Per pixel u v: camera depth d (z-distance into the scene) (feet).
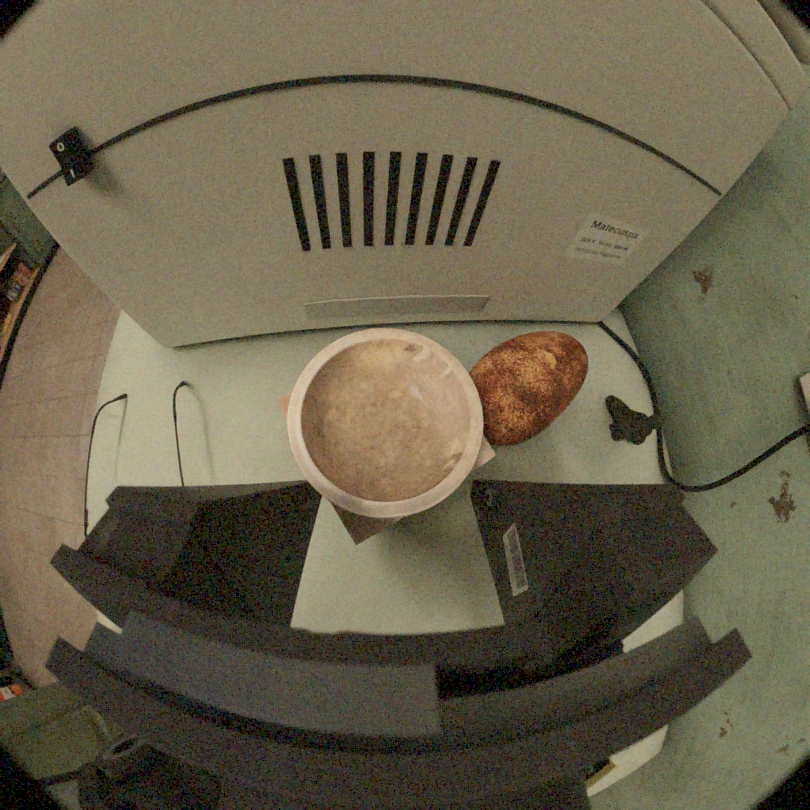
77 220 0.262
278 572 0.246
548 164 0.370
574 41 0.166
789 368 0.362
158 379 0.720
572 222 0.492
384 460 0.417
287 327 0.745
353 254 0.545
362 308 0.712
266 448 0.696
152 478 0.623
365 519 0.401
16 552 1.689
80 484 2.488
